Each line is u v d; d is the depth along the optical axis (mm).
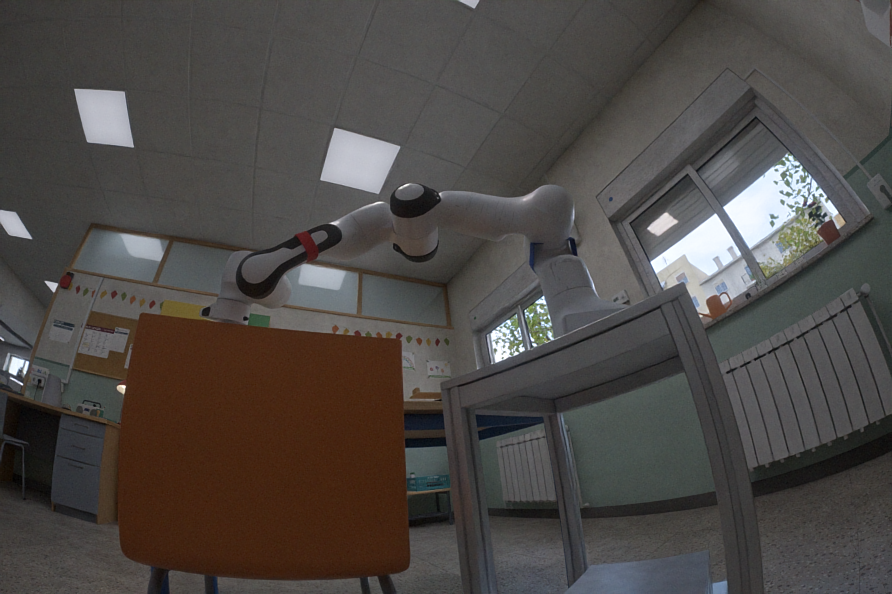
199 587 769
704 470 1252
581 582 452
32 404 1128
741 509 199
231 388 305
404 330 3737
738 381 1130
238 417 296
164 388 271
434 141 2501
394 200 710
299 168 2548
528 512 2343
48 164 1616
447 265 4063
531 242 733
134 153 1954
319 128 2249
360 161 2579
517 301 3169
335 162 2548
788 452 829
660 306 339
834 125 721
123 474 214
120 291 2334
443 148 2571
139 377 262
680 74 1575
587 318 550
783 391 913
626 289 1973
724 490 220
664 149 1749
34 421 1311
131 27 1115
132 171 2094
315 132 2274
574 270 621
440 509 2849
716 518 951
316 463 310
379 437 348
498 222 729
